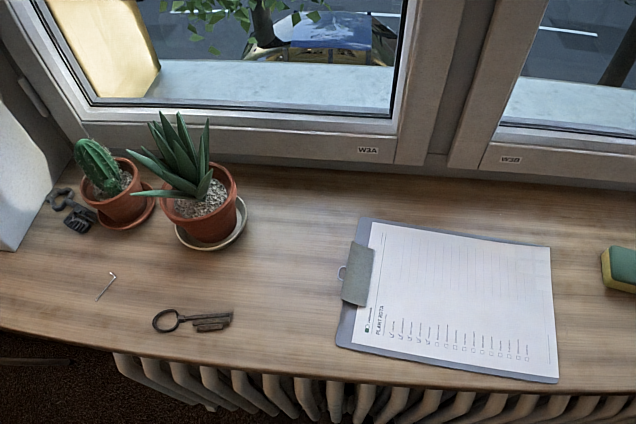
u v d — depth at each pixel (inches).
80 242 25.03
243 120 24.94
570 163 24.47
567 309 21.96
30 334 21.41
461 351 20.60
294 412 37.46
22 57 21.10
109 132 26.28
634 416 25.77
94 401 48.25
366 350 20.73
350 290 22.29
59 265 23.99
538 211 26.11
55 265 23.99
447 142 25.32
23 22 19.32
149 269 23.84
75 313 22.08
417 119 22.86
